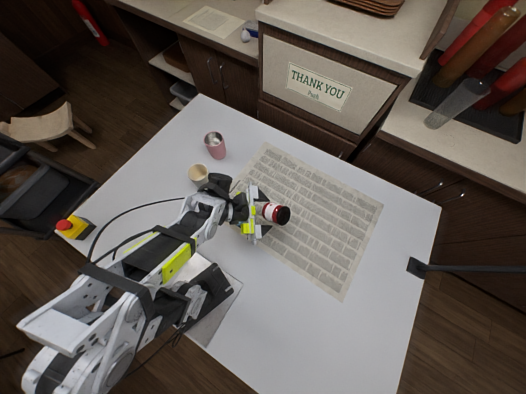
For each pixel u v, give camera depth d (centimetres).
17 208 84.9
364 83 61.3
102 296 22.1
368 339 53.2
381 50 53.0
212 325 53.2
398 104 70.6
